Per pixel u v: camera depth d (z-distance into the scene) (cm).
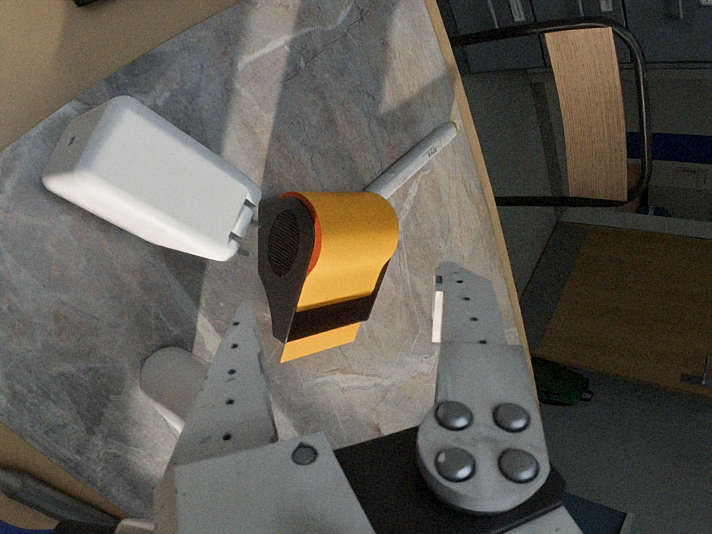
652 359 188.4
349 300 26.7
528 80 222.5
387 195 30.6
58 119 16.4
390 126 31.8
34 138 15.9
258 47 23.0
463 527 6.6
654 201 503.1
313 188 27.4
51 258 17.2
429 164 35.9
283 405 28.2
